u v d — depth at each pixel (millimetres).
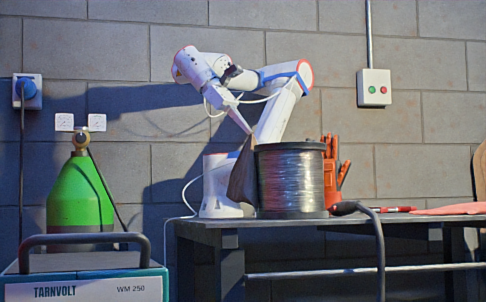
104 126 1877
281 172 1611
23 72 2175
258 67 2393
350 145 2461
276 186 1611
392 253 2465
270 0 2429
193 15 2346
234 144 2342
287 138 2397
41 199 2153
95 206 1857
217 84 1797
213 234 1523
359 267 2425
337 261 2405
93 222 1849
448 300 2385
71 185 1857
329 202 2017
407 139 2526
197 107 2319
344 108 2468
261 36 2407
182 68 1838
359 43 2509
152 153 2263
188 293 2102
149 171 2254
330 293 2386
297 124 2413
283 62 2420
